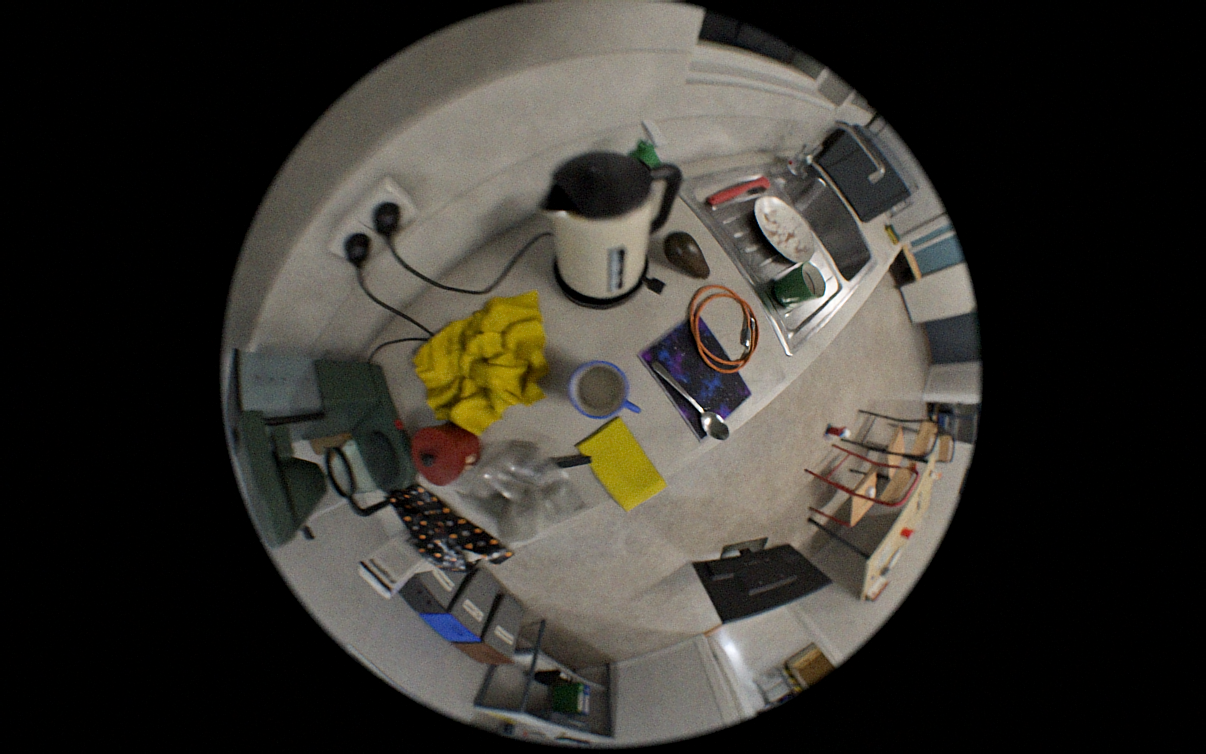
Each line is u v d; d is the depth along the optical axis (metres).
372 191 0.147
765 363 0.401
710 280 0.408
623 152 0.334
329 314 0.243
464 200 0.276
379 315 0.357
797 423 1.285
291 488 0.109
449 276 0.408
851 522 0.801
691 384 0.396
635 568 1.241
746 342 0.392
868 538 0.896
